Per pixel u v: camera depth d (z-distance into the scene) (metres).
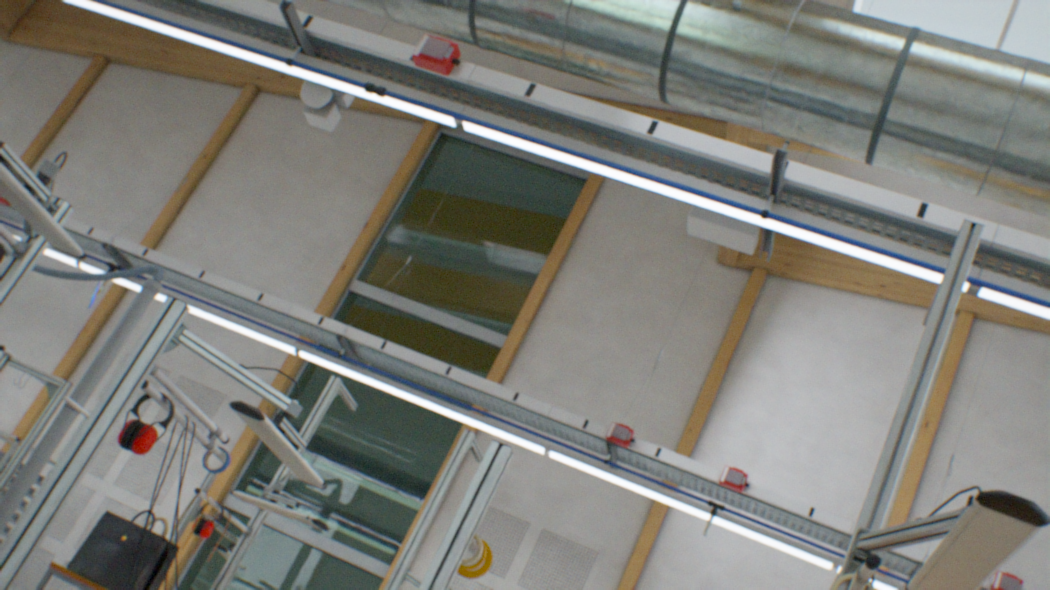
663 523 9.073
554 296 10.084
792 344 9.638
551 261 10.136
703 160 4.197
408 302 10.212
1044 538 8.706
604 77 4.831
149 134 11.383
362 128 11.133
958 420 9.190
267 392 3.793
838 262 9.807
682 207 10.350
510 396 7.478
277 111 11.340
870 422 9.261
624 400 9.575
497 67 10.915
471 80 4.394
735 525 7.346
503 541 9.147
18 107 11.724
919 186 9.152
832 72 4.381
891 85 4.313
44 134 11.405
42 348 10.409
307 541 9.320
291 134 11.193
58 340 10.429
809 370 9.517
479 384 7.540
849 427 9.261
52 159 11.373
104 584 5.962
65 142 11.452
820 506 8.999
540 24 4.762
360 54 4.595
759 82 4.491
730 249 9.758
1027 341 9.426
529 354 9.858
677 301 9.933
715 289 9.945
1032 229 9.211
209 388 10.057
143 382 3.478
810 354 9.580
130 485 9.711
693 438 9.262
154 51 11.713
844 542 6.997
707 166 4.183
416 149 10.836
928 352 3.210
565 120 4.343
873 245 3.999
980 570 2.327
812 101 4.439
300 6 10.993
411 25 5.161
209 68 11.532
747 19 4.489
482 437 9.563
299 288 10.401
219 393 10.011
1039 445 9.029
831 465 9.137
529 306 9.959
